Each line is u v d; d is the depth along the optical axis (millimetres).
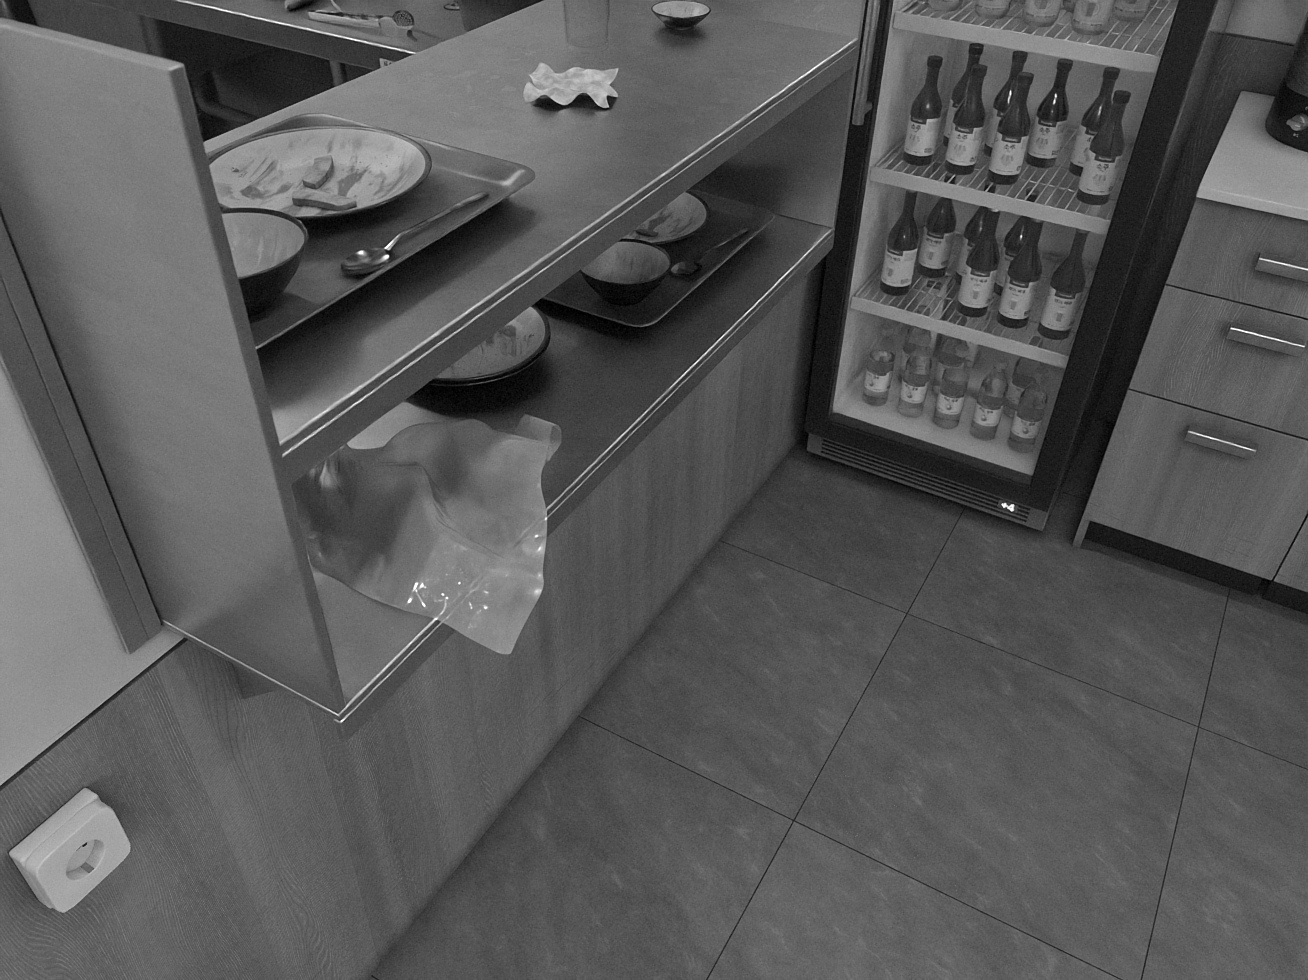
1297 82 2033
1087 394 2266
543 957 1734
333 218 1055
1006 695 2170
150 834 1150
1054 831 1930
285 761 1318
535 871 1852
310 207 1058
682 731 2087
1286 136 2077
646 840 1902
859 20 1541
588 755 2040
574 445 1282
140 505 935
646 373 1405
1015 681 2199
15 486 873
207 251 682
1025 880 1854
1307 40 2001
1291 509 2188
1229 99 2356
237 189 1074
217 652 1026
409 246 1012
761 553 2485
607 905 1805
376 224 1047
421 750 1607
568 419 1323
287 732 1302
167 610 1032
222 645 1011
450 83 1378
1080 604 2374
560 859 1870
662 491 2109
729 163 1774
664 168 1181
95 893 1107
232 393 759
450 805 1753
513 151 1211
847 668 2219
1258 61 2290
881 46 2058
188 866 1223
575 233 1055
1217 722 2126
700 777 2006
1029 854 1893
